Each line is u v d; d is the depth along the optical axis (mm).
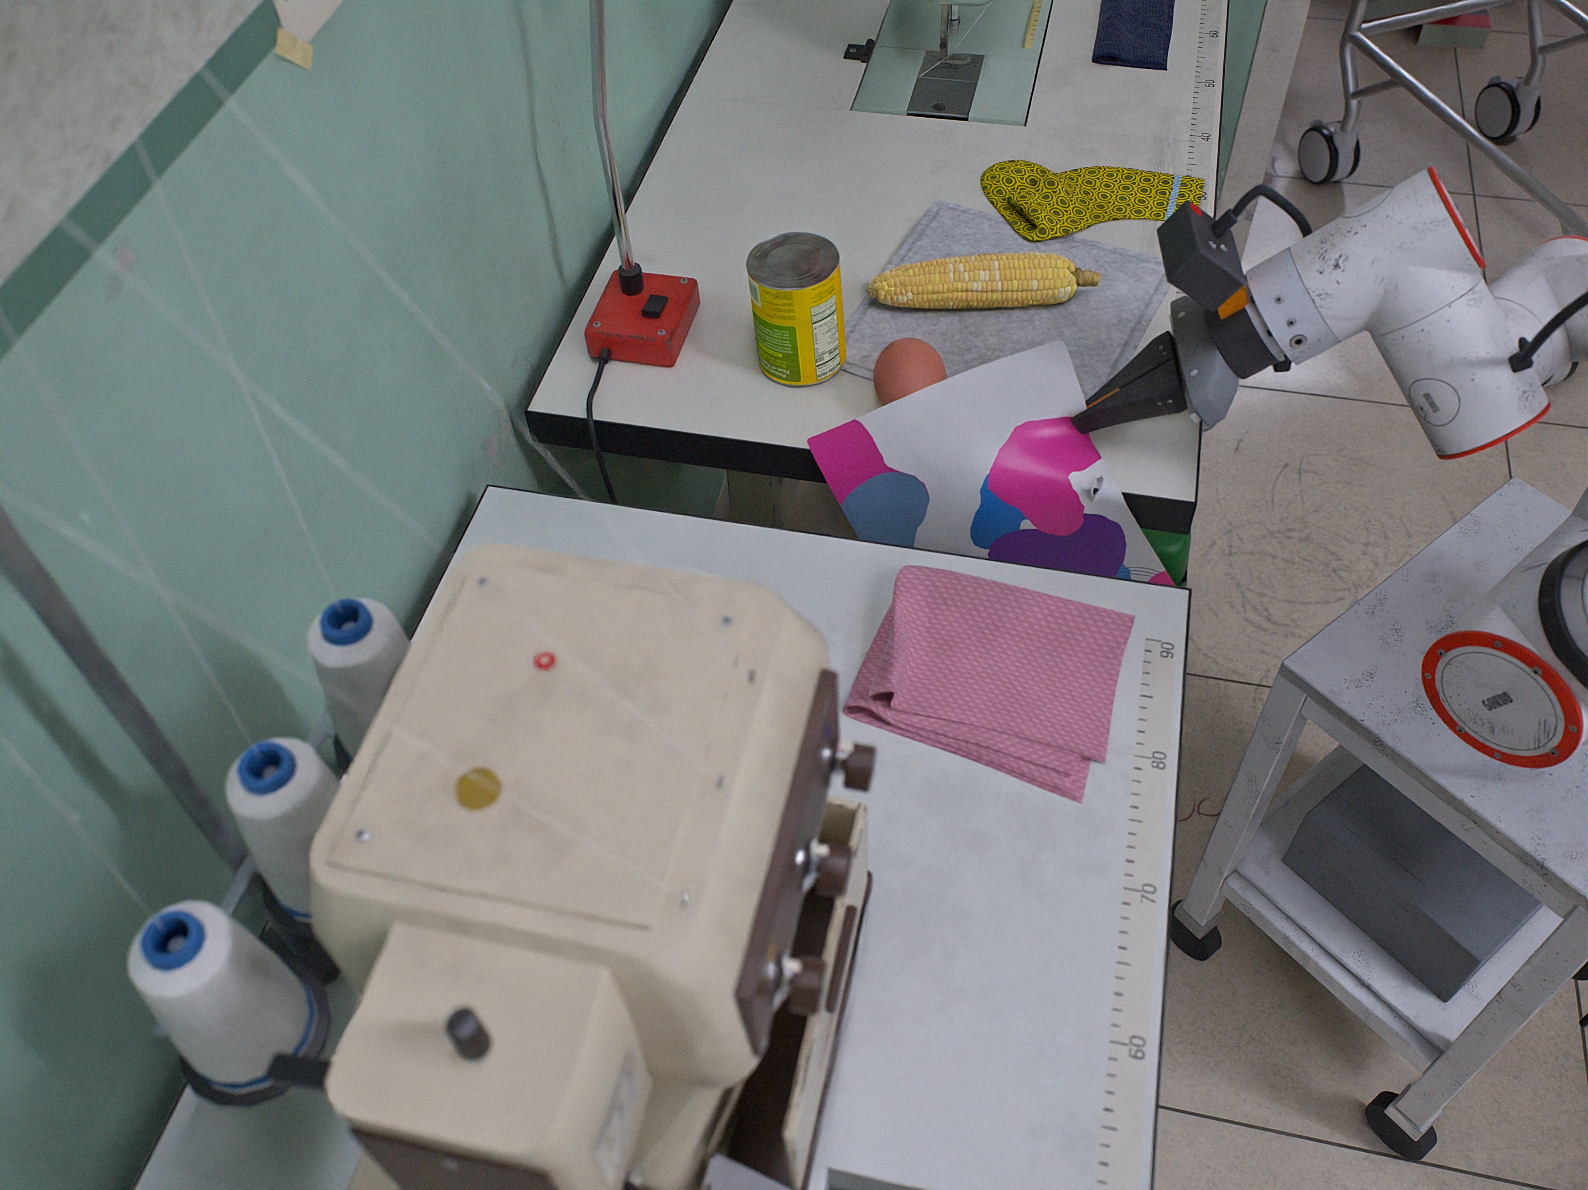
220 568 789
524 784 577
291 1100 793
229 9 720
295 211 808
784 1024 789
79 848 705
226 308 756
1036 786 903
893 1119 772
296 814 653
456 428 1069
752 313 1219
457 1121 499
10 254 599
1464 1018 1338
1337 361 2255
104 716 708
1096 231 1273
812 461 1118
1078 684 947
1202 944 1574
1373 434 2147
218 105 723
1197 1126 1497
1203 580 1977
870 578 1021
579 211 1255
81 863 708
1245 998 1585
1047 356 1079
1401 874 1327
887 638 982
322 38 807
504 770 582
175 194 700
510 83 1069
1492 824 1085
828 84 1450
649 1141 656
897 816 894
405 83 910
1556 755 960
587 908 540
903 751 925
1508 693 965
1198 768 1781
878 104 1415
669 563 1039
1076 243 1259
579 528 1065
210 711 801
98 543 683
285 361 821
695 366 1178
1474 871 1326
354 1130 512
